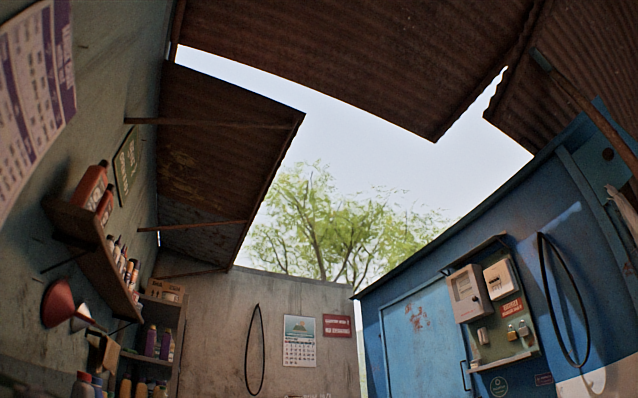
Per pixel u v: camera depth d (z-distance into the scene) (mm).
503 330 1266
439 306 1773
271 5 1117
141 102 930
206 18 1124
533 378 1022
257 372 1977
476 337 1407
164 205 1758
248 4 1093
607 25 1079
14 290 331
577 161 1084
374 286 2461
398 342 2020
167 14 824
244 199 1647
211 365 1851
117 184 897
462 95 1499
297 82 1438
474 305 1387
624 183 833
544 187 1292
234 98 1140
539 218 1284
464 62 1332
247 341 2023
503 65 1276
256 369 1989
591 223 999
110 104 668
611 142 852
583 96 920
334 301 2688
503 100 1194
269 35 1236
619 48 1176
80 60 431
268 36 1237
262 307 2334
